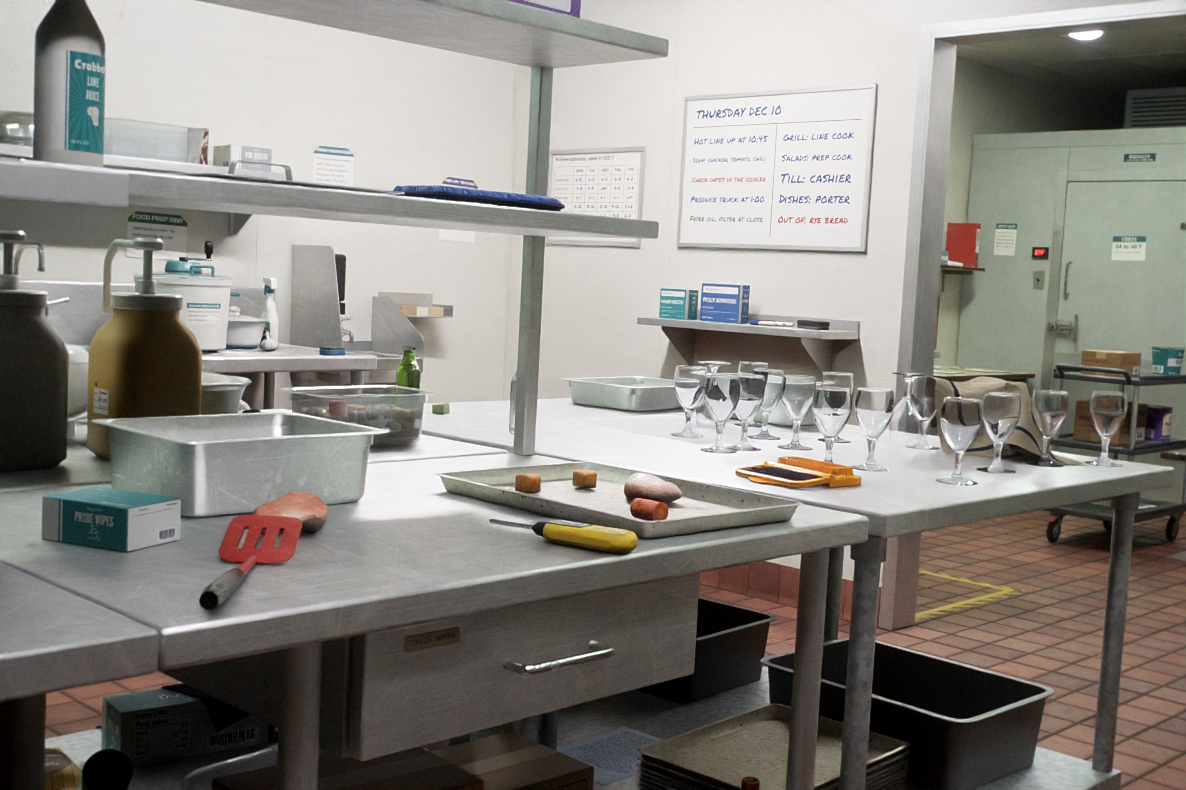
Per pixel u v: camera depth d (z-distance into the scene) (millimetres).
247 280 5450
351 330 5831
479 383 6374
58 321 4845
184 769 2611
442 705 1496
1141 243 8526
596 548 1661
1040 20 4563
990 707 3011
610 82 5943
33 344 2036
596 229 2197
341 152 5702
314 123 5601
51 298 4819
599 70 5987
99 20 4919
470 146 6198
